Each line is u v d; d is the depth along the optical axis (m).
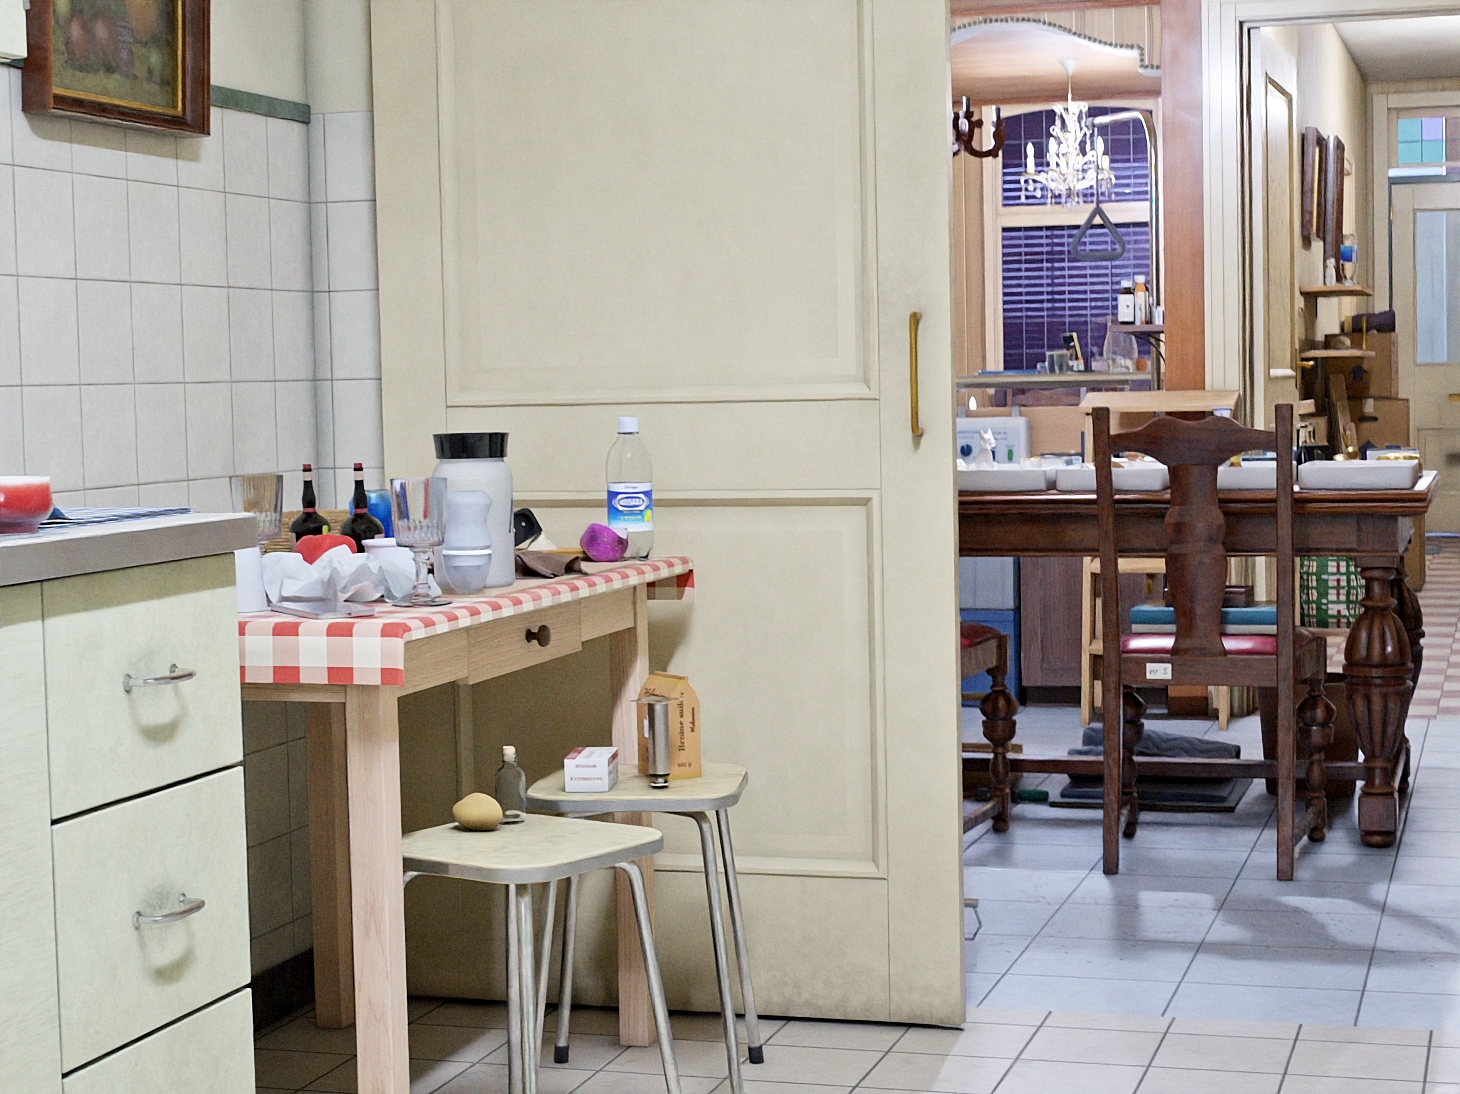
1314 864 5.325
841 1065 3.857
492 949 4.266
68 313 3.607
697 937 4.158
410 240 4.217
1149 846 5.569
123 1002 2.643
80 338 3.637
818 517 4.057
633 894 3.281
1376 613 5.450
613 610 3.850
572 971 3.885
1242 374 7.548
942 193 3.951
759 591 4.089
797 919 4.105
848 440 4.023
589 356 4.145
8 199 3.462
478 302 4.195
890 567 4.018
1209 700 7.609
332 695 3.074
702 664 4.126
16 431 3.481
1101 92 15.460
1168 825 5.819
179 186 3.907
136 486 3.785
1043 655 7.846
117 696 2.633
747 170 4.045
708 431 4.090
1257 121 7.612
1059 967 4.459
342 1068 3.899
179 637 2.756
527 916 3.105
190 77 3.890
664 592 4.034
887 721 4.037
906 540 4.007
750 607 4.096
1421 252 15.153
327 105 4.309
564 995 3.885
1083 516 5.607
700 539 4.112
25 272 3.502
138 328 3.791
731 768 3.802
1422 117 15.170
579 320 4.146
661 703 3.588
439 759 4.269
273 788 4.203
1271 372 7.843
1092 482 5.556
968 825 5.502
